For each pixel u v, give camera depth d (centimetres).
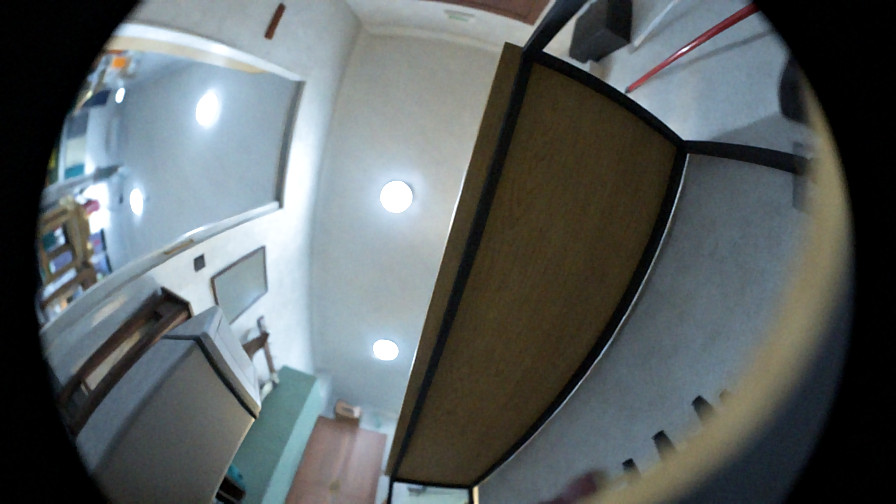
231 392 52.7
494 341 69.1
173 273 75.5
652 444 38.0
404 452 94.4
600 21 61.5
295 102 140.4
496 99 44.0
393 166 230.3
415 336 312.7
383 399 370.5
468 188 52.4
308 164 193.4
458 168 230.8
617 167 48.3
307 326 285.0
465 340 69.0
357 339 318.1
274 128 206.5
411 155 225.9
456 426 87.8
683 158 42.2
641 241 55.7
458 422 86.5
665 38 38.6
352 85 193.2
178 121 177.8
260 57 78.5
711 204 37.1
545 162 49.3
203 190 229.4
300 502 164.3
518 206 53.7
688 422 31.0
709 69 26.0
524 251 58.0
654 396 44.6
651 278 57.8
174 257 74.1
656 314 53.0
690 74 34.4
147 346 44.5
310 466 212.1
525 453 92.7
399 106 204.9
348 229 257.1
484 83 193.8
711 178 36.4
